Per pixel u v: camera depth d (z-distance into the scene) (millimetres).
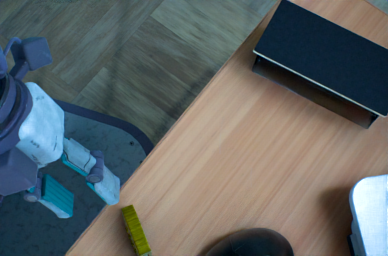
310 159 748
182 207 721
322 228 721
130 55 1639
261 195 730
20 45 542
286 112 766
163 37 1661
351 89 712
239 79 777
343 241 718
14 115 493
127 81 1615
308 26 735
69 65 1621
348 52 727
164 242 707
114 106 1591
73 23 1661
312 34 732
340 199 734
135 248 683
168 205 721
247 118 761
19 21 1655
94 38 1650
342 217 727
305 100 772
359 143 757
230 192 730
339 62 722
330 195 735
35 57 546
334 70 718
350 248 711
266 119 761
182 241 708
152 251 703
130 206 676
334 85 712
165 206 720
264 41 726
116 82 1613
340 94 711
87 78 1612
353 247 703
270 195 731
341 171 745
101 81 1611
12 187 511
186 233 712
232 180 734
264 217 722
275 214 724
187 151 743
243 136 753
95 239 704
